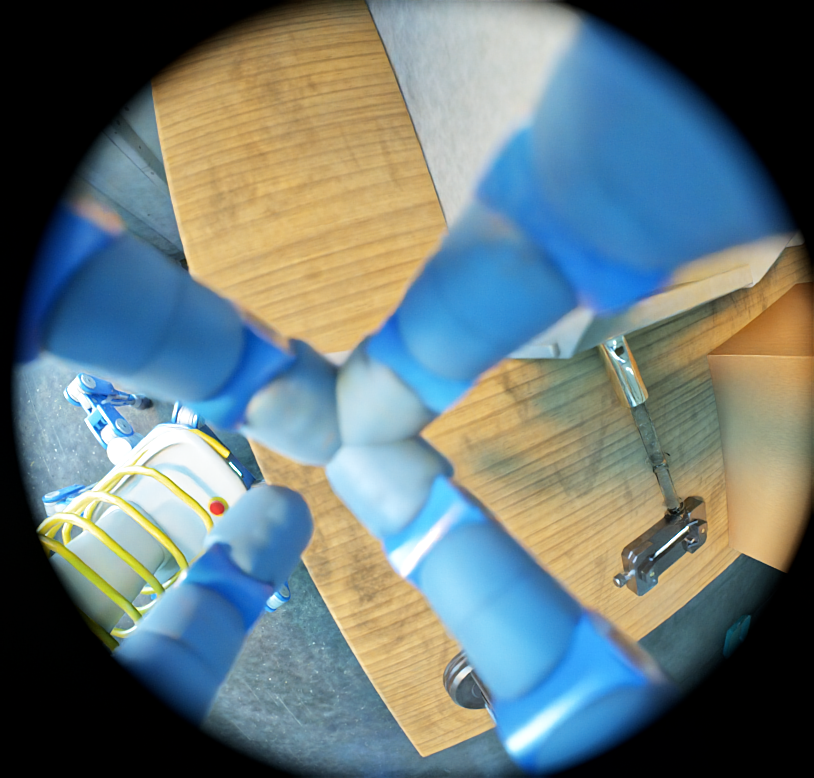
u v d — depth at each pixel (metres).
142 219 0.507
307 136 0.151
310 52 0.145
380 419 0.058
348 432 0.061
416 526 0.055
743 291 0.237
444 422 0.181
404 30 0.127
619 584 0.215
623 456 0.214
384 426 0.059
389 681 0.187
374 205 0.162
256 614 0.056
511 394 0.189
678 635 1.569
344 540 0.173
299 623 1.033
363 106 0.156
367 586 0.178
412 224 0.168
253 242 0.150
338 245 0.160
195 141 0.138
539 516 0.201
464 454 0.185
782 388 0.177
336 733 1.103
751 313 0.242
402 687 0.190
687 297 0.133
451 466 0.065
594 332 0.121
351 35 0.149
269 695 1.025
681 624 1.560
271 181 0.149
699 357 0.226
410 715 0.194
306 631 1.041
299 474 0.165
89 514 0.590
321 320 0.161
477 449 0.187
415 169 0.165
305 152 0.152
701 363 0.227
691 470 0.234
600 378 0.203
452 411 0.181
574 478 0.205
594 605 0.222
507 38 0.079
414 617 0.187
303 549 0.076
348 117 0.155
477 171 0.126
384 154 0.161
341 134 0.155
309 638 1.045
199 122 0.137
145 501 0.645
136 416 0.867
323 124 0.152
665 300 0.129
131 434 0.681
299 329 0.159
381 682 0.186
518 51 0.079
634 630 0.239
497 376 0.186
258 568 0.062
